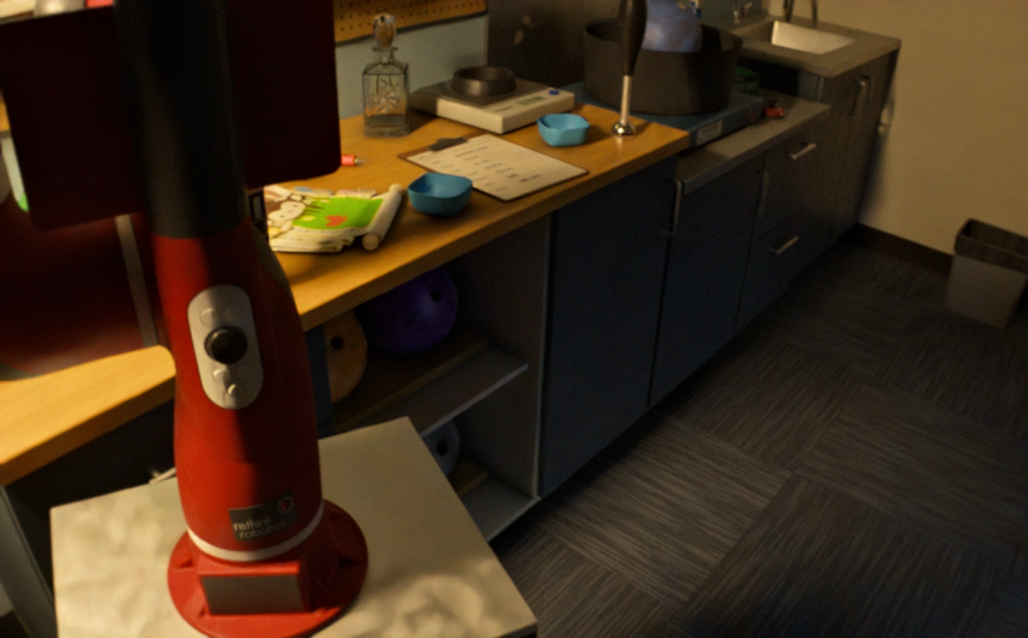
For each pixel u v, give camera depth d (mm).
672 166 1877
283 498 720
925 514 2087
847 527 2048
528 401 1833
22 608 1374
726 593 1862
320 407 1258
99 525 858
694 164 2008
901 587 1872
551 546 1978
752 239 2437
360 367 1548
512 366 1765
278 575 738
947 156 3083
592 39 2119
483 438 1993
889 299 3084
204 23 529
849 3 3094
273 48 610
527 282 1690
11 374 631
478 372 1742
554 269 1645
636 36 1672
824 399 2522
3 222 579
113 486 997
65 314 620
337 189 1496
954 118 3007
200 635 747
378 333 1663
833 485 2185
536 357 1760
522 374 1810
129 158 591
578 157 1673
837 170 2952
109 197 597
